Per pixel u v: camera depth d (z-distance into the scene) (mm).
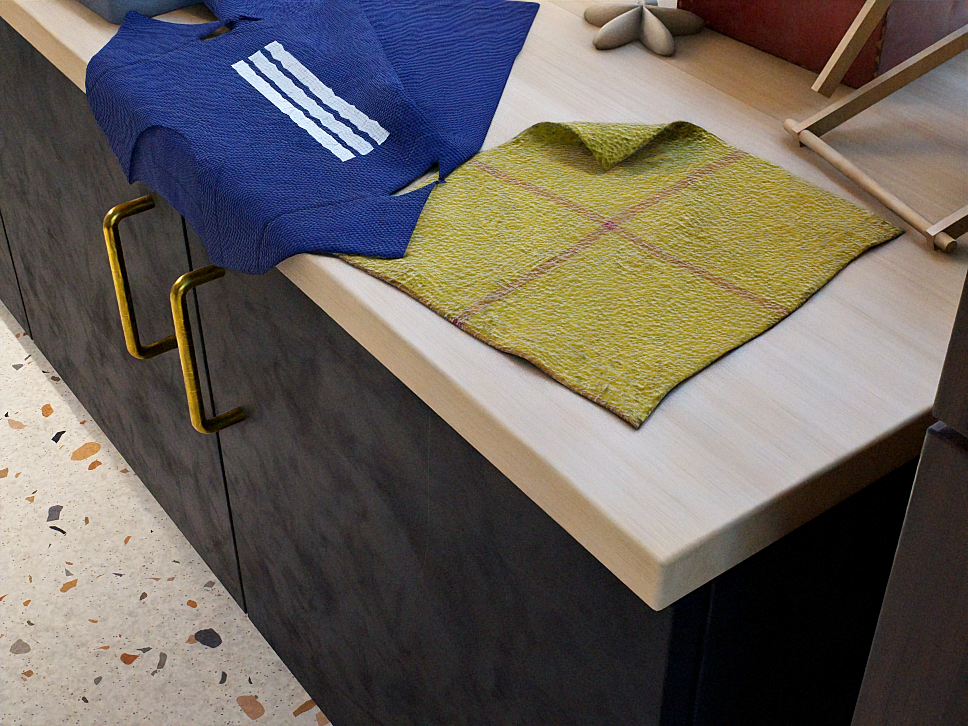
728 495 573
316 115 840
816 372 640
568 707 688
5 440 1439
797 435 604
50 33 949
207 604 1256
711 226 740
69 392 1504
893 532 662
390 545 807
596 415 615
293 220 739
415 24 948
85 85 897
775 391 629
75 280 1191
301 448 872
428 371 650
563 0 988
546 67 900
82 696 1172
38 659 1204
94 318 1185
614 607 611
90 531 1332
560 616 658
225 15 943
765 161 795
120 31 938
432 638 806
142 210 932
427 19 955
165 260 960
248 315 862
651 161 798
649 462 590
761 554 589
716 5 933
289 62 885
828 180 782
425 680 842
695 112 849
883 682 437
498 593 707
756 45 920
